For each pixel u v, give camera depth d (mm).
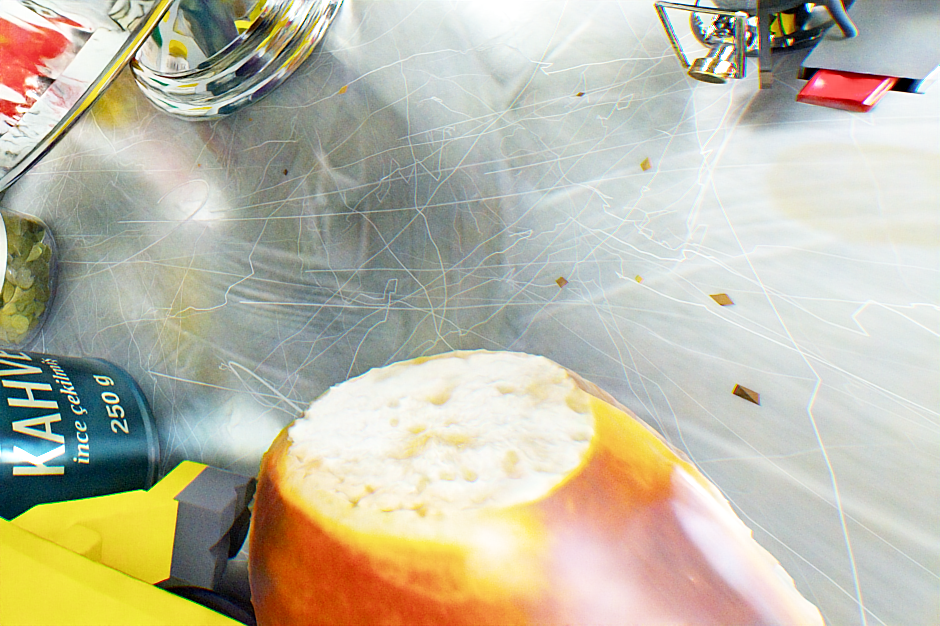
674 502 53
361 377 97
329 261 198
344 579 60
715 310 103
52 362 239
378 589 56
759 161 105
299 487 75
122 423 221
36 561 57
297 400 184
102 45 116
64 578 54
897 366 89
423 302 163
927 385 87
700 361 102
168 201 278
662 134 120
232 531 87
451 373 84
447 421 73
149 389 241
